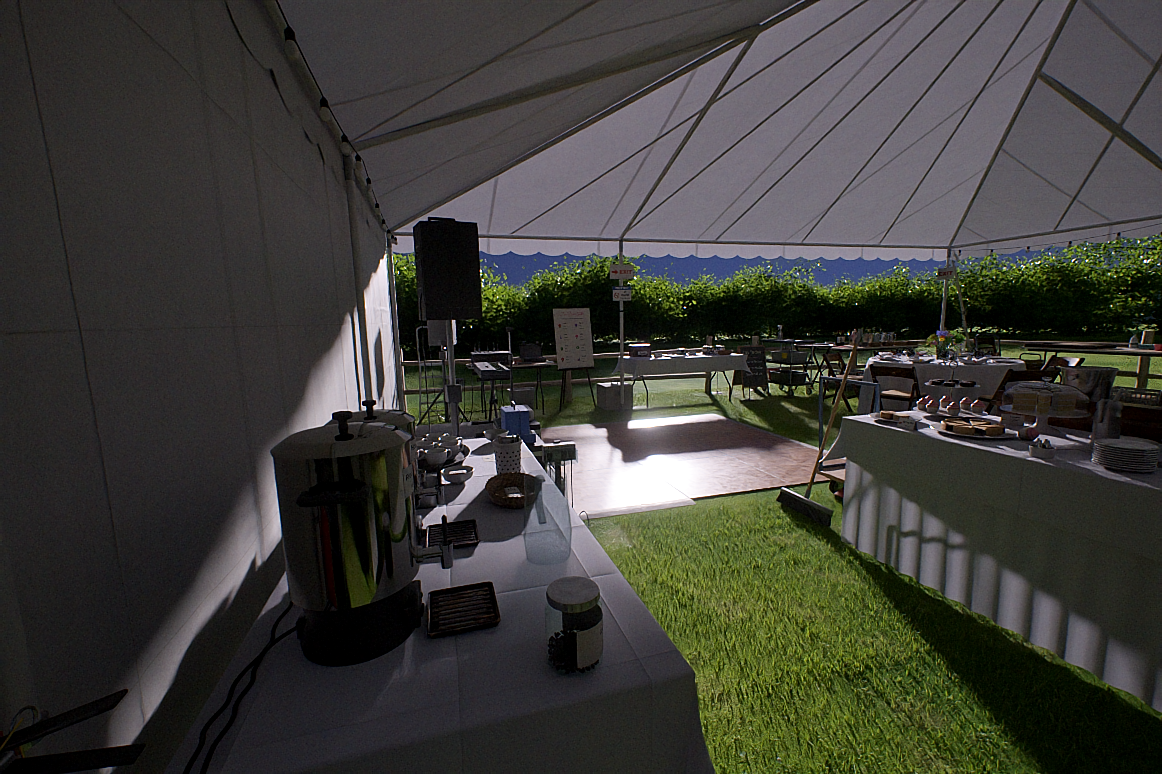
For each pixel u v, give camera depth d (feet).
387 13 6.702
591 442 17.810
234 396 4.236
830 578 8.404
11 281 2.074
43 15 2.394
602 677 2.704
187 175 3.652
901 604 7.516
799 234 24.720
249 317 4.732
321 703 2.567
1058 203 21.571
